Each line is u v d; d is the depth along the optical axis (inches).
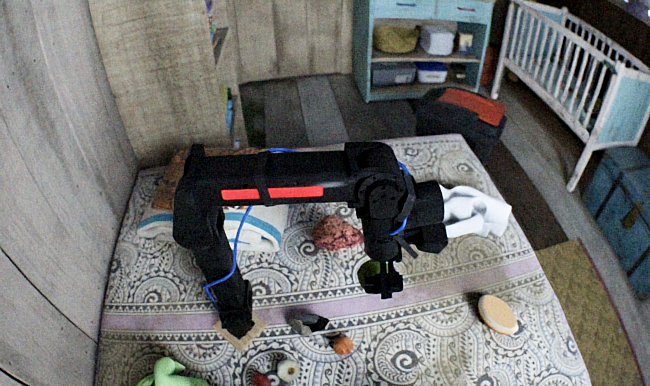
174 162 38.54
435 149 46.58
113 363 25.37
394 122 88.72
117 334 27.67
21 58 19.45
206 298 31.28
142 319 29.11
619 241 54.19
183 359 26.54
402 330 28.84
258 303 31.01
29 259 20.57
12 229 18.78
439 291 31.35
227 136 48.31
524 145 82.32
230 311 24.44
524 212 65.69
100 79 36.52
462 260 33.82
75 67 29.72
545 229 62.08
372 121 89.06
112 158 39.89
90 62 33.19
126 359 25.89
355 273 33.25
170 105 43.16
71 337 24.38
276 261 34.40
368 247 20.86
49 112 25.19
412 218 18.43
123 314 29.19
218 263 20.29
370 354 27.32
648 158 55.63
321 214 38.64
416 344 27.71
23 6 17.90
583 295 49.84
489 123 54.25
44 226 23.67
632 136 60.70
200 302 30.90
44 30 22.38
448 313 29.69
